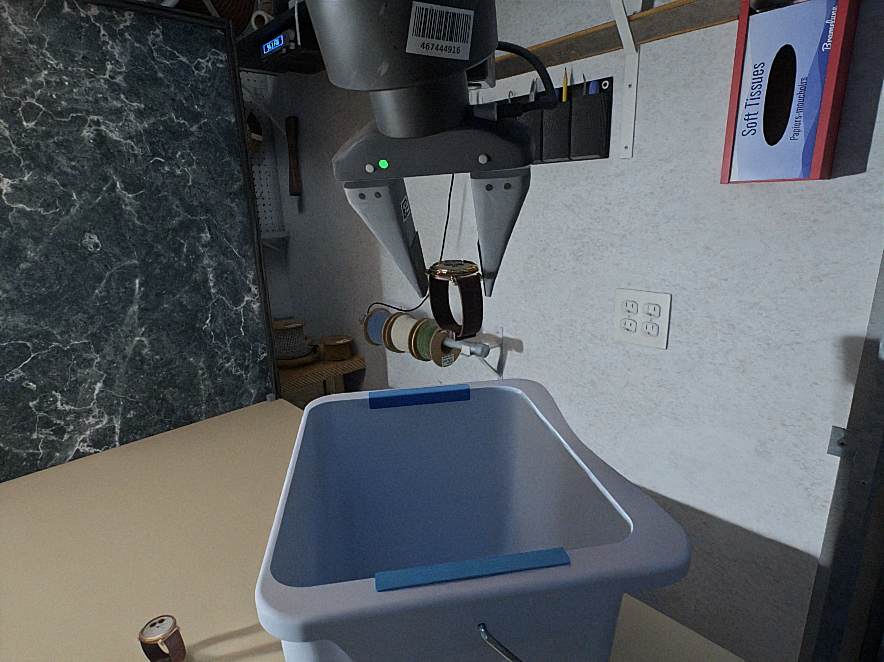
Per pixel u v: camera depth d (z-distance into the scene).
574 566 0.295
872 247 0.729
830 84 0.667
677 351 0.972
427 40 0.237
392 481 0.586
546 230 1.132
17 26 0.947
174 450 1.163
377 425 0.568
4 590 0.749
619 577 0.290
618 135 0.967
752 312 0.862
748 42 0.726
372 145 0.310
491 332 1.325
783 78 0.760
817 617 0.863
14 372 1.033
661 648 0.617
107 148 1.077
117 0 1.033
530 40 1.061
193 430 1.264
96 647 0.646
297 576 0.379
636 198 0.967
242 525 0.882
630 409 1.073
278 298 2.119
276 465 1.081
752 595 0.966
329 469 0.566
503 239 0.349
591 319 1.096
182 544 0.838
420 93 0.272
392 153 0.312
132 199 1.125
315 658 0.301
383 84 0.251
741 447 0.923
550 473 0.478
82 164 1.051
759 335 0.862
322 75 1.637
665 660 0.601
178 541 0.845
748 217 0.836
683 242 0.921
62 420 1.105
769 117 0.783
